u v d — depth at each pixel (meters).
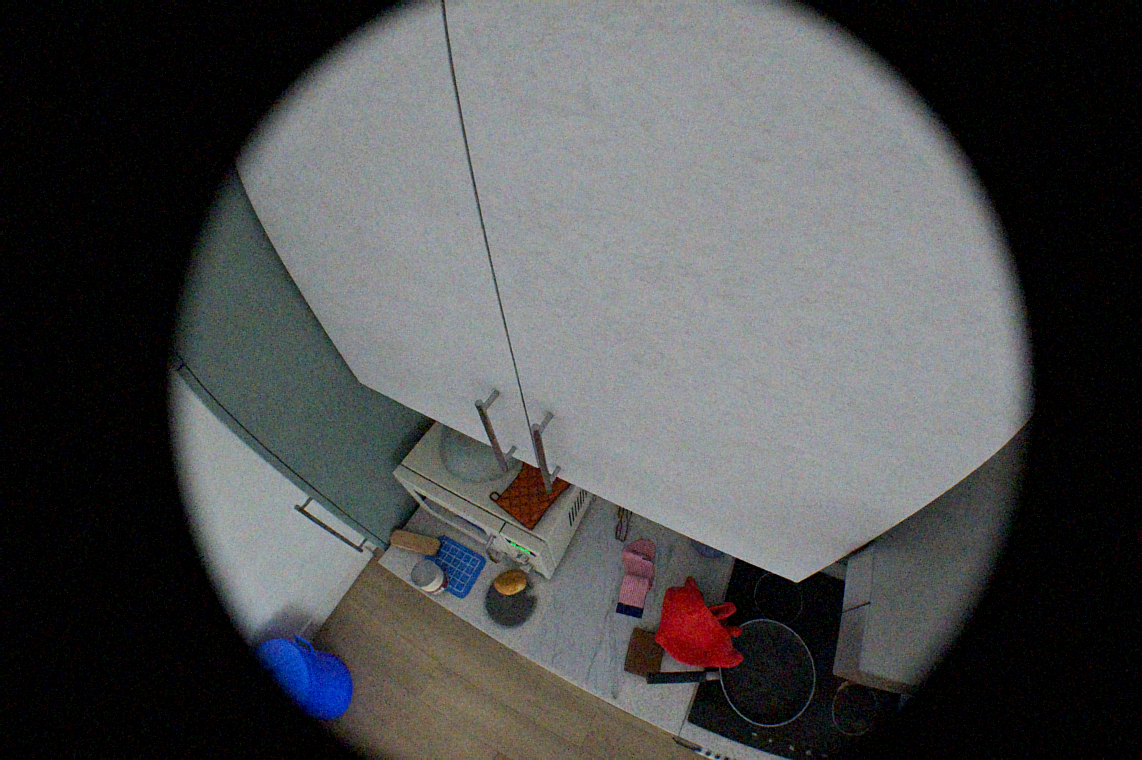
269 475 1.269
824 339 0.273
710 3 0.162
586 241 0.305
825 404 0.314
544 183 0.283
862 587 0.403
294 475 0.756
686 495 0.534
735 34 0.169
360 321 0.604
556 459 0.644
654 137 0.226
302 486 0.783
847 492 0.380
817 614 1.012
